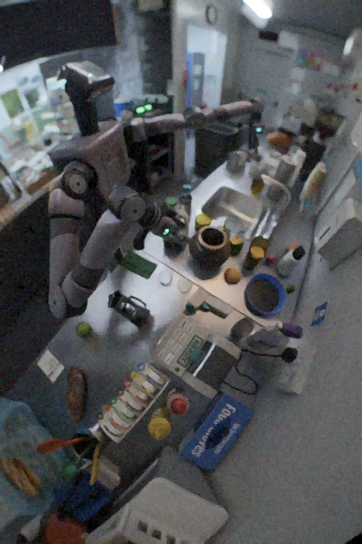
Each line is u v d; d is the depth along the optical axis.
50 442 0.269
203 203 0.976
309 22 0.767
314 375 0.320
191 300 0.646
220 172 1.154
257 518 0.116
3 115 3.213
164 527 0.131
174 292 0.711
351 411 0.160
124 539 0.109
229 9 1.053
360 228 0.350
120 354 0.588
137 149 1.875
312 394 0.283
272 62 1.704
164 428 0.334
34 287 1.547
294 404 0.314
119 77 1.627
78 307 0.425
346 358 0.253
